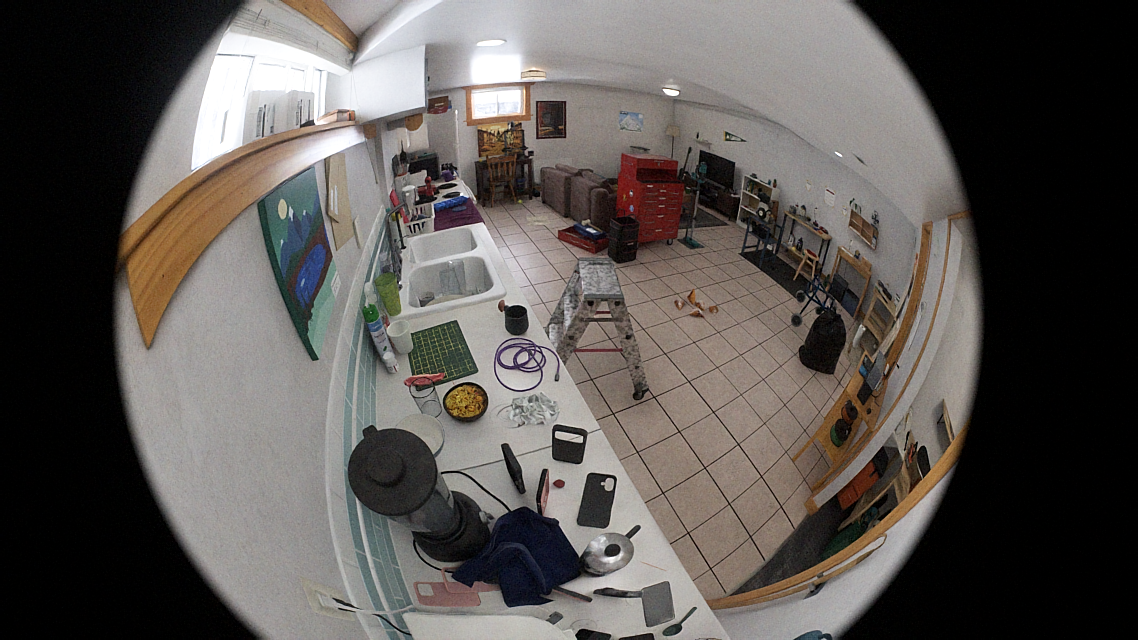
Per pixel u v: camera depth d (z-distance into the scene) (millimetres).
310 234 545
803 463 1348
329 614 96
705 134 5031
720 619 390
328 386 566
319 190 634
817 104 635
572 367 2261
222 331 196
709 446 1658
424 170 2999
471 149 4895
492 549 537
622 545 431
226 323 210
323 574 184
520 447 791
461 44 950
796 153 3129
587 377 2183
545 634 226
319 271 595
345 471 480
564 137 5300
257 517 125
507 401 916
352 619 135
